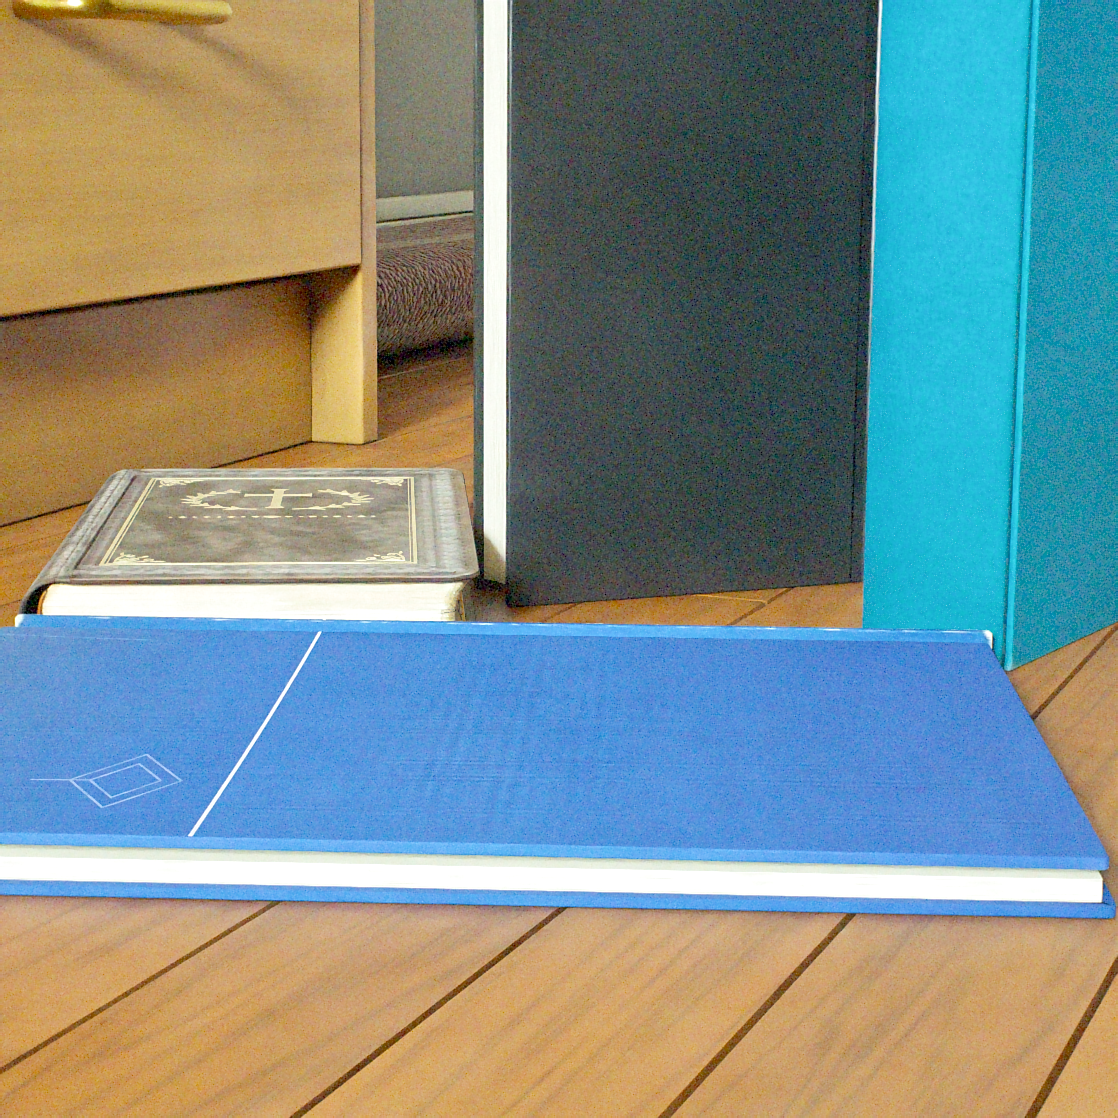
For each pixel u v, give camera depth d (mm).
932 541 752
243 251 1085
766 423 864
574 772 595
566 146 819
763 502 870
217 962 506
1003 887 538
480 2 837
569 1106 436
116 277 994
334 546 810
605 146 824
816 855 535
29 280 939
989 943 520
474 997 488
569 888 543
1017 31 716
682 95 831
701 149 837
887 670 699
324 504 889
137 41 994
